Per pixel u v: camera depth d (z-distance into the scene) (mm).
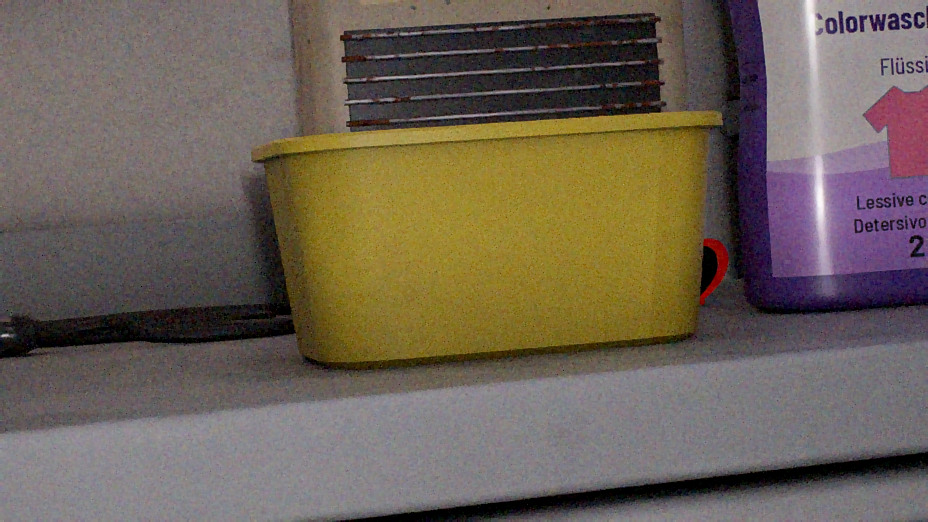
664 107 1121
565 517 760
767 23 918
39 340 1017
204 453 644
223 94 1305
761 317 910
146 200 1290
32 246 1249
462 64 1105
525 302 778
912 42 914
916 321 819
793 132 914
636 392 688
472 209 770
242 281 1289
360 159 760
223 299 1285
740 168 953
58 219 1274
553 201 776
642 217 784
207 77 1302
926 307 899
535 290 778
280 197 815
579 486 683
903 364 719
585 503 774
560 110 1110
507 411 674
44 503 629
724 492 782
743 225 953
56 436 631
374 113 1099
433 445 667
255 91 1311
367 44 1098
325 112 1098
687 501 775
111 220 1284
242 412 649
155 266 1272
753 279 943
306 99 1137
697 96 1404
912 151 913
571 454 681
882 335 760
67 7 1275
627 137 780
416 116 1102
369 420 660
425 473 666
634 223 784
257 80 1312
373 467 661
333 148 755
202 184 1301
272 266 1294
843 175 910
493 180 770
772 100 920
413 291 768
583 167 777
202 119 1301
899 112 913
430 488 666
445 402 668
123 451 636
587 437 683
